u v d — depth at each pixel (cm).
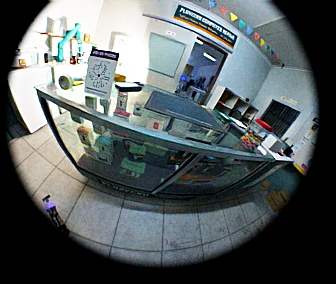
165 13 116.3
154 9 112.4
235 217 49.8
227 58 148.9
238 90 180.4
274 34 61.5
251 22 74.9
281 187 58.9
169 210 56.8
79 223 24.7
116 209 45.8
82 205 36.5
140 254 20.6
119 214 43.1
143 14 114.6
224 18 103.2
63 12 50.3
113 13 113.0
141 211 50.8
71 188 42.1
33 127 50.8
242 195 76.6
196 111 44.7
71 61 87.6
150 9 112.4
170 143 20.7
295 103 77.0
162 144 21.0
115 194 56.4
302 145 51.3
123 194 59.1
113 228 32.2
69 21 68.2
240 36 119.5
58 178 41.5
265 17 49.2
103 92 23.1
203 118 39.2
